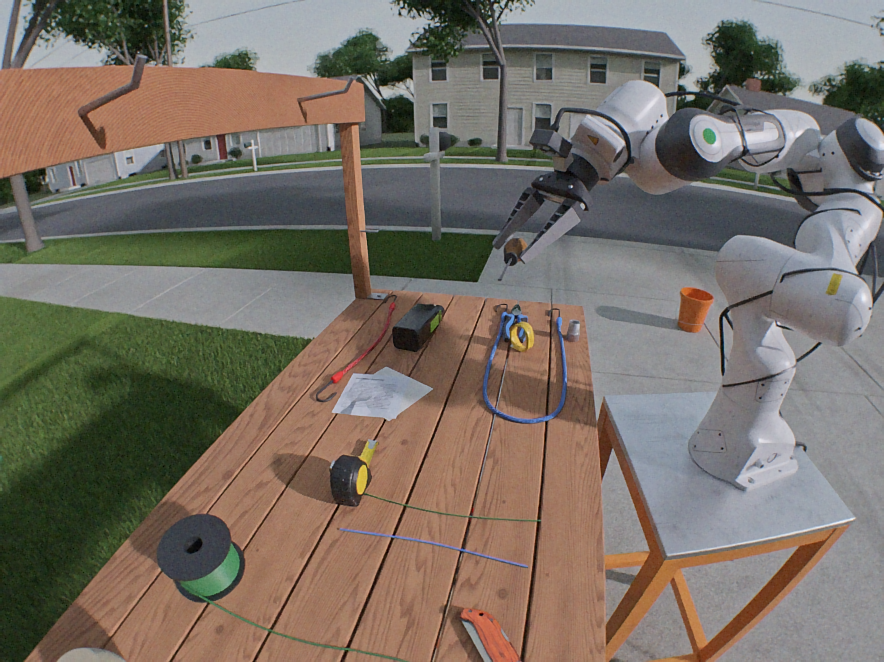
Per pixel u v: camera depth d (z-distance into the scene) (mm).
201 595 383
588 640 365
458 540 497
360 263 1135
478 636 374
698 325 2733
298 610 401
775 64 35942
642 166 554
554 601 413
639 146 552
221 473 587
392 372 848
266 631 374
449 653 363
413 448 653
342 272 3948
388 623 394
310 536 497
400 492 571
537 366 859
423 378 829
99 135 337
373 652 363
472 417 720
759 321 521
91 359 2516
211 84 481
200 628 363
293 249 4717
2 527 1189
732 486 581
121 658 282
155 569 422
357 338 978
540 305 1127
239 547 468
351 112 903
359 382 816
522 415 720
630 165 582
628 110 520
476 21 13034
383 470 609
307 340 2763
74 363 2474
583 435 667
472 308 1115
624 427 737
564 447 644
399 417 722
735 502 551
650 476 624
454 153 17292
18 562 1070
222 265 4294
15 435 1693
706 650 768
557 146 511
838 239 444
